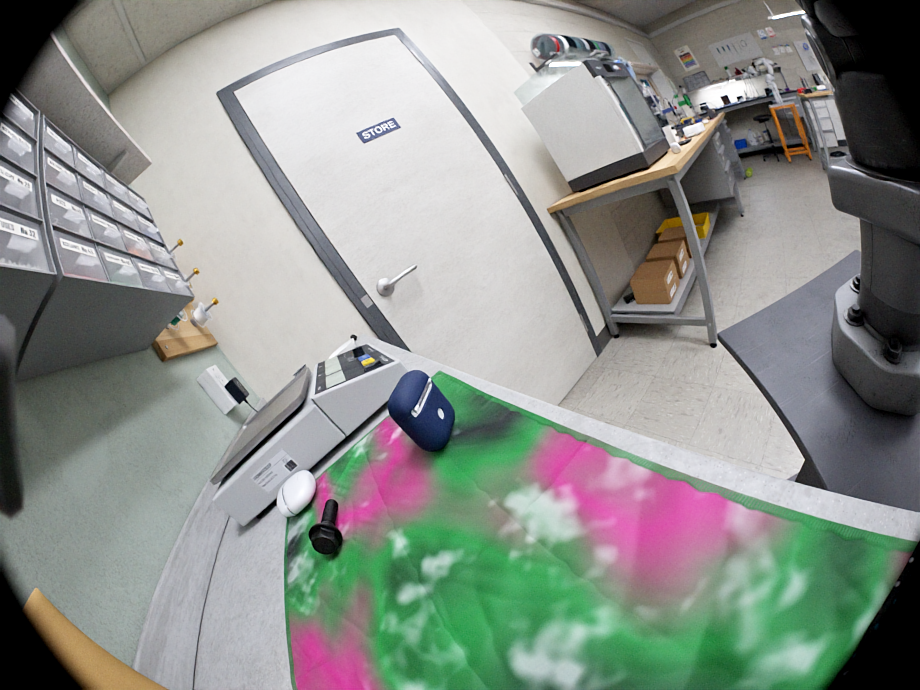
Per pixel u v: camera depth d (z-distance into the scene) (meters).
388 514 0.175
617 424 1.113
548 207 1.323
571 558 0.092
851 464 0.058
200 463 0.362
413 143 0.989
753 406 0.696
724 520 0.063
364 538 0.165
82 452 0.122
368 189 0.939
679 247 1.282
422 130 0.998
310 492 0.232
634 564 0.074
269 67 0.665
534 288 1.300
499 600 0.091
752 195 1.654
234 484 0.245
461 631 0.084
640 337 1.446
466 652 0.074
